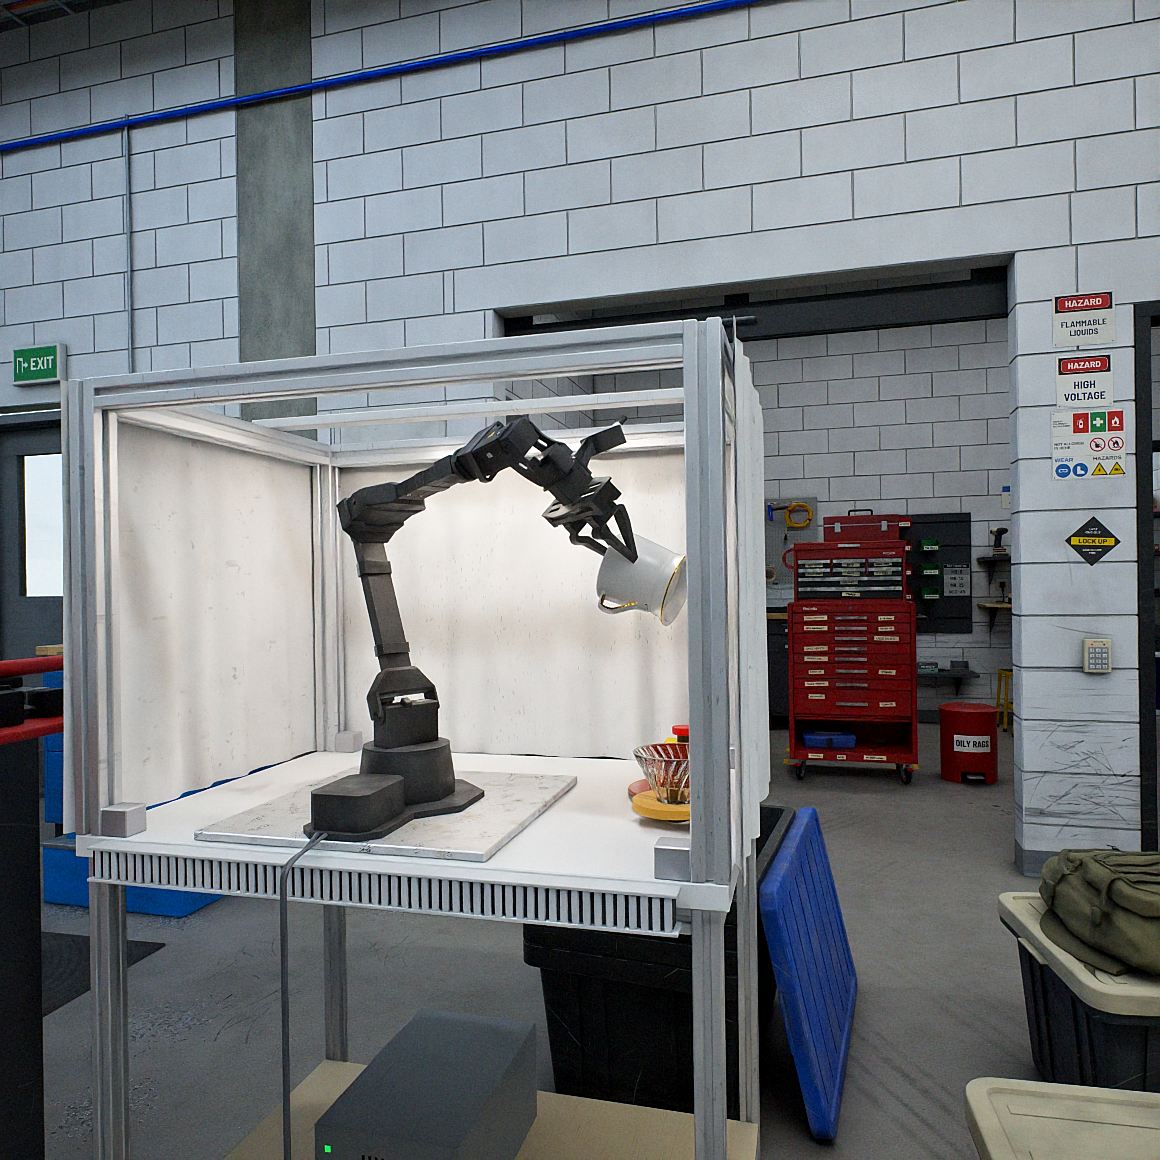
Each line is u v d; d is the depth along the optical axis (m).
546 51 3.741
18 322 4.556
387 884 0.955
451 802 1.160
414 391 3.924
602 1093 1.810
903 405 6.788
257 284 4.157
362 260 3.993
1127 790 3.144
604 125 3.671
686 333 0.892
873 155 3.373
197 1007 2.310
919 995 2.317
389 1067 1.324
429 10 3.892
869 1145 1.705
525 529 1.592
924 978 2.416
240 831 1.067
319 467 1.644
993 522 6.614
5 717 1.135
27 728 1.123
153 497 1.258
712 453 0.886
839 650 4.758
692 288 3.586
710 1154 0.907
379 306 3.970
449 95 3.871
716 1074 0.898
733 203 3.523
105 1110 1.107
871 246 3.377
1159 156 3.104
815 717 4.820
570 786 1.313
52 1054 2.086
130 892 3.004
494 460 1.050
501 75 3.799
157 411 1.215
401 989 2.396
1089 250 3.168
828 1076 1.806
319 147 4.052
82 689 1.102
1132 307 3.131
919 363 6.753
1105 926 1.672
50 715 1.214
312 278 4.073
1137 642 3.132
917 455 6.761
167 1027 2.207
